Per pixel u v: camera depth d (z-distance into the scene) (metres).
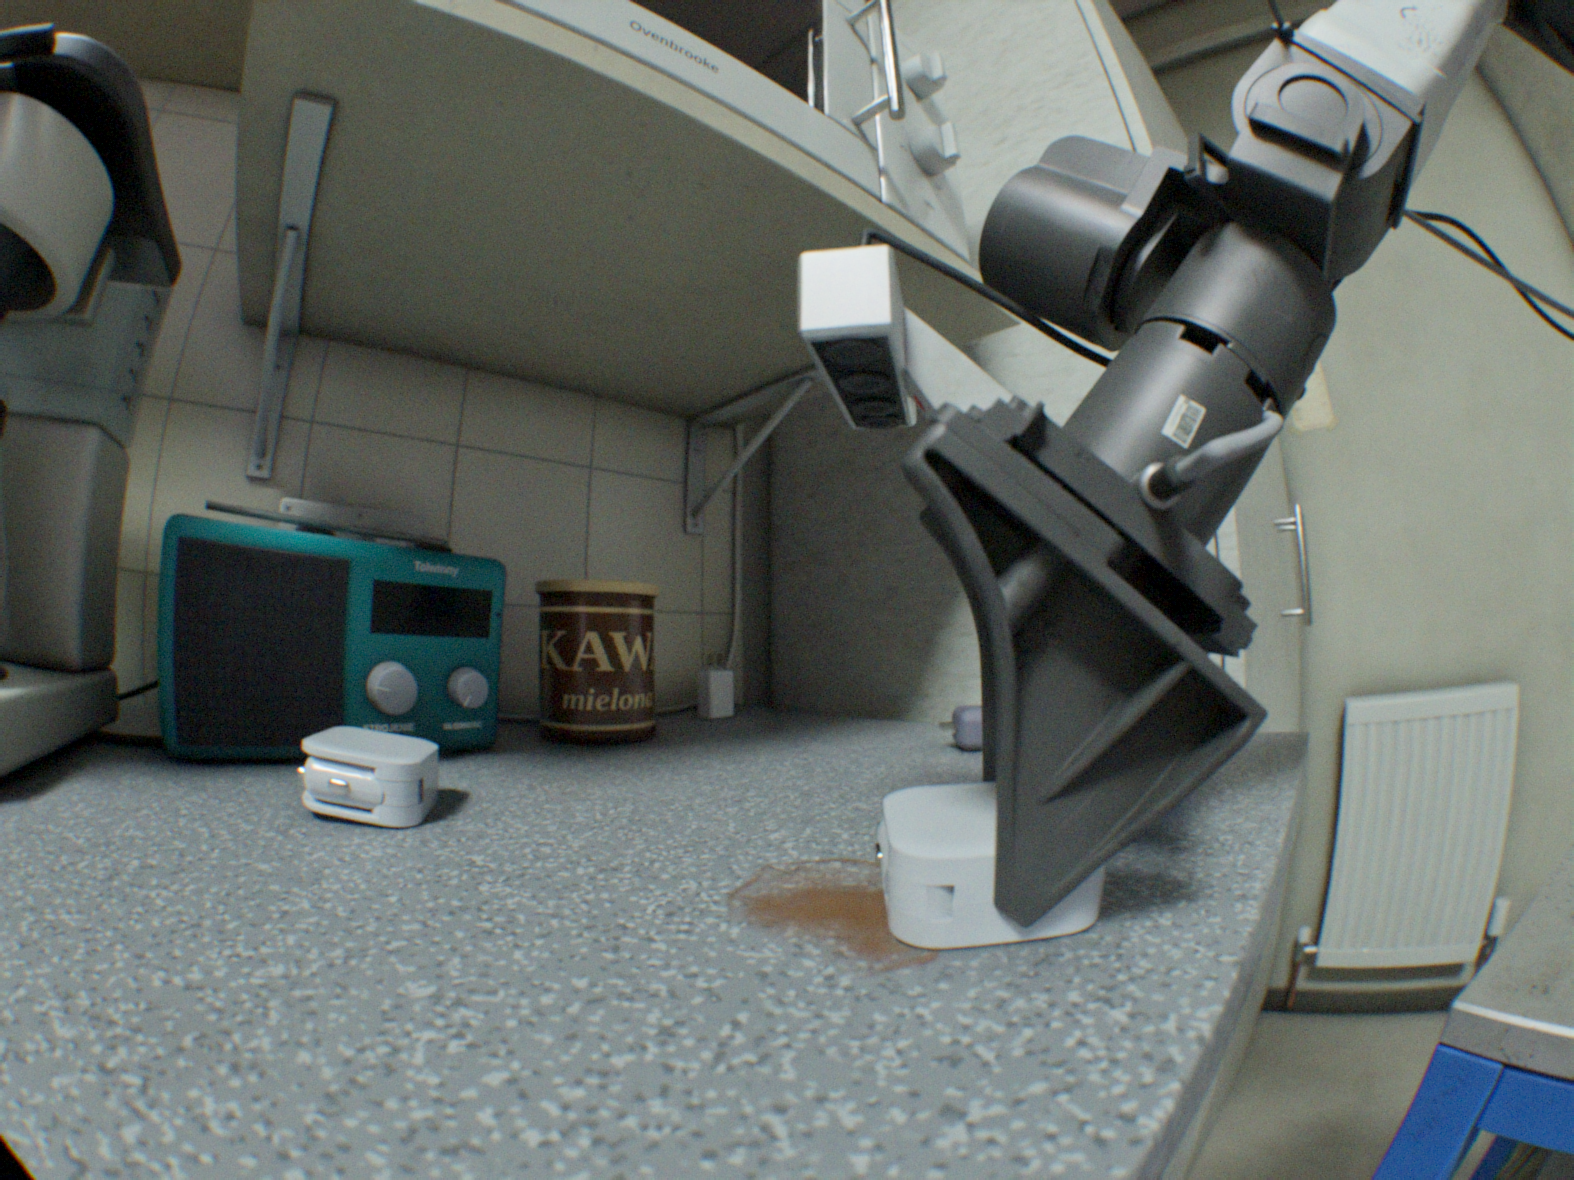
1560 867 0.102
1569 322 0.652
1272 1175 0.465
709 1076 0.089
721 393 0.676
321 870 0.146
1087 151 0.195
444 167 0.283
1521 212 0.708
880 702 0.682
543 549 0.607
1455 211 0.848
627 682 0.464
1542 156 0.590
